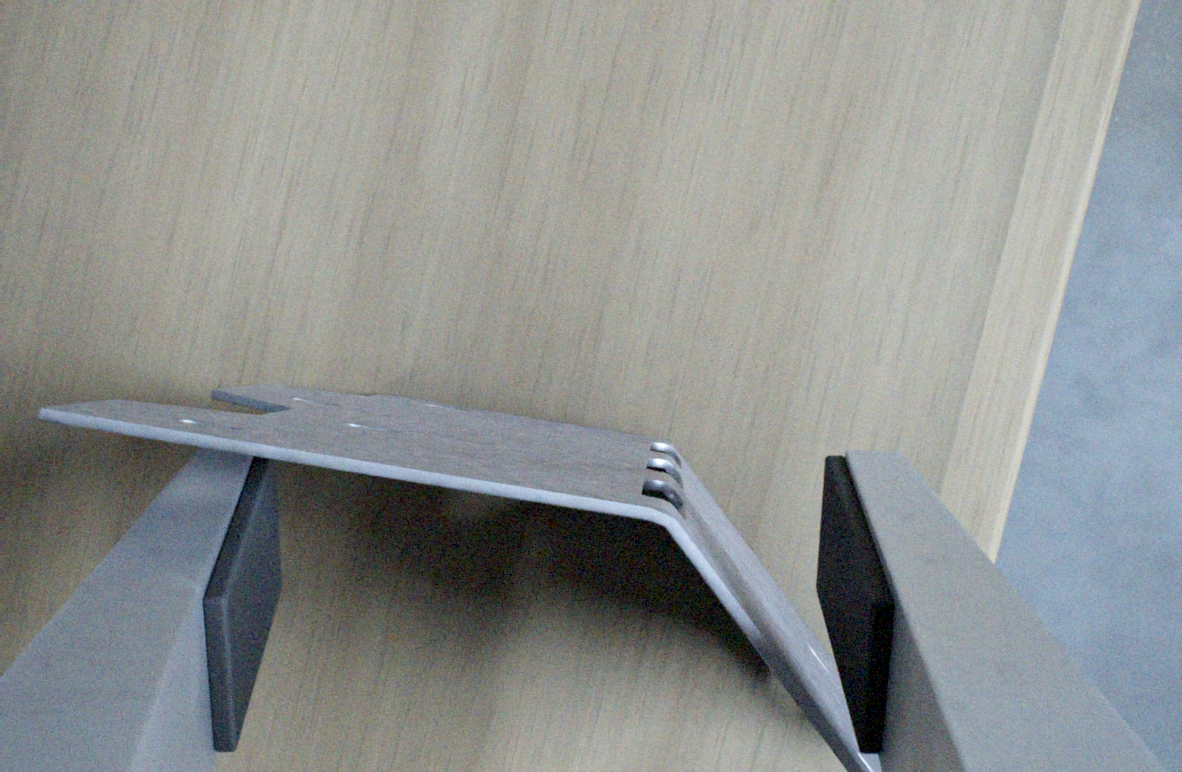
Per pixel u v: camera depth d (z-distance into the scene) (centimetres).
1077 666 15.3
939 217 29.4
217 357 29.9
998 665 15.3
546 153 29.6
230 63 29.8
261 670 30.1
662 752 29.9
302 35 29.7
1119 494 118.7
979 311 29.4
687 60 29.5
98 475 30.1
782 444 29.6
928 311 29.4
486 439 22.9
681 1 29.4
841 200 29.4
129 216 29.9
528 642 29.9
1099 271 118.2
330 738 30.1
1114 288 118.2
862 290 29.5
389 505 29.9
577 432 27.7
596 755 29.9
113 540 30.1
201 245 29.9
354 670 30.0
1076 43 29.2
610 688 29.9
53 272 30.0
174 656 15.3
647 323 29.6
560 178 29.6
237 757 30.1
